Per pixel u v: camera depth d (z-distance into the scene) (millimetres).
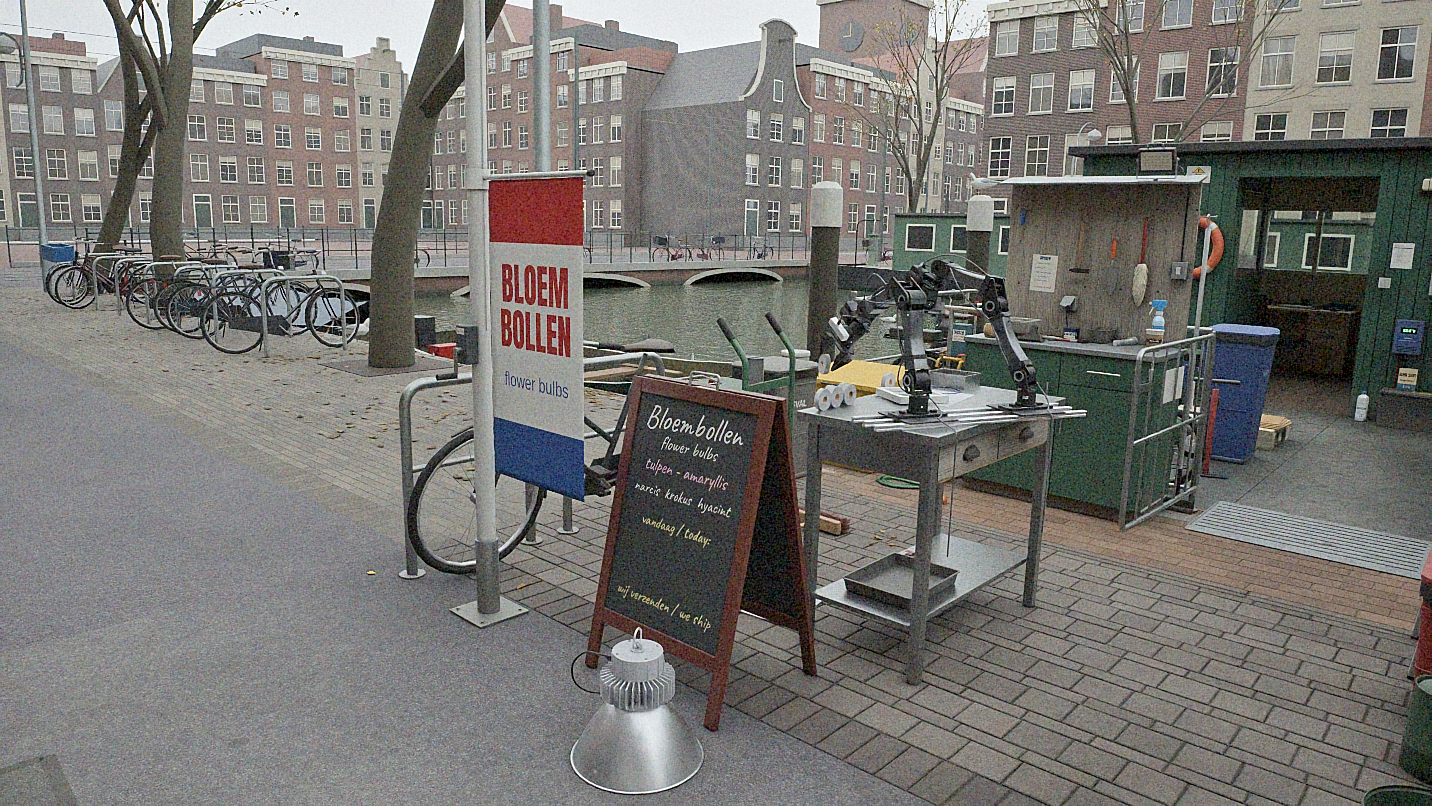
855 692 2985
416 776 2462
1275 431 6485
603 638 3332
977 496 5212
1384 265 7441
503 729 2709
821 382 5720
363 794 2374
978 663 3187
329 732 2662
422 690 2923
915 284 3025
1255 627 3501
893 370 5934
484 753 2581
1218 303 8366
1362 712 2858
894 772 2530
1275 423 6543
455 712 2796
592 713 2812
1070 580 3968
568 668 3097
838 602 3205
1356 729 2758
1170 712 2863
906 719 2812
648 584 2967
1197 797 2422
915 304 2973
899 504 5044
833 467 5790
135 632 3261
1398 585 3935
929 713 2848
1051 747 2664
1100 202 5037
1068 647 3318
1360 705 2903
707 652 2773
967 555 3682
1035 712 2866
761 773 2517
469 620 3430
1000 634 3420
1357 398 7692
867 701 2918
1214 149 8118
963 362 5581
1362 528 4708
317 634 3297
